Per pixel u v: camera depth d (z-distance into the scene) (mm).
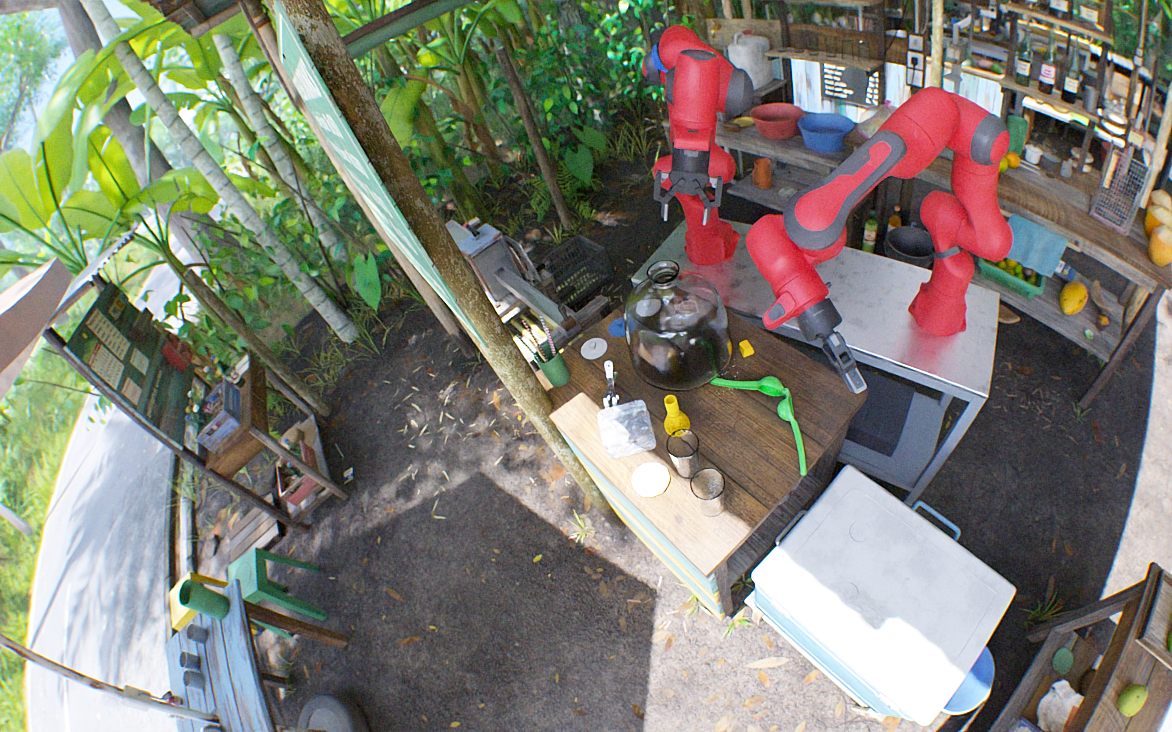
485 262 1776
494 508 2075
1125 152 867
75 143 1525
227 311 2162
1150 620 410
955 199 839
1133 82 1805
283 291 3709
